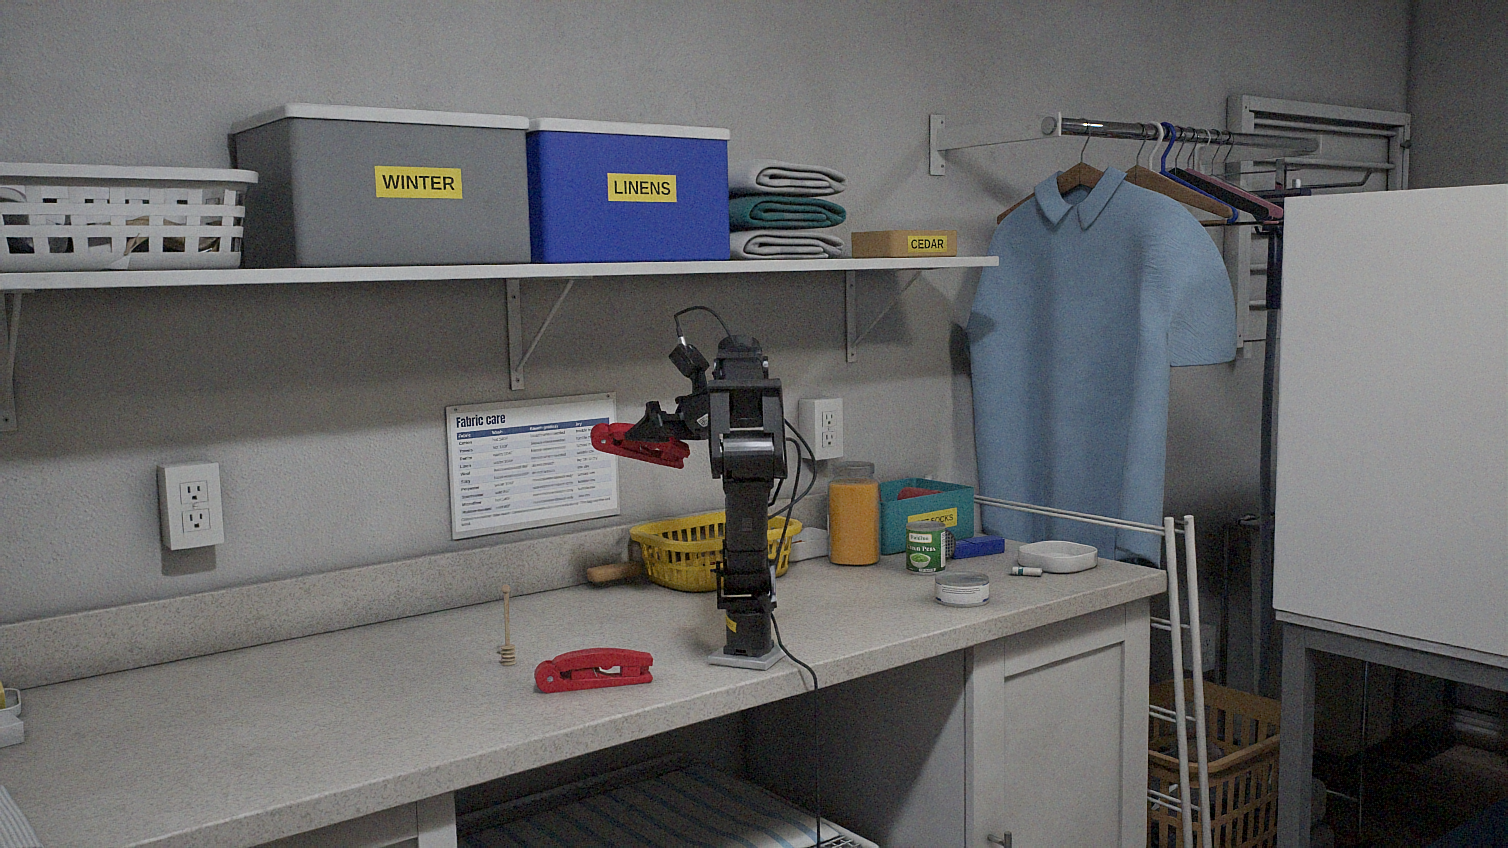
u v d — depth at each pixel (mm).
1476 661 2048
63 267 1472
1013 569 2191
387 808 1376
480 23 2019
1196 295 2310
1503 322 1963
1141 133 2546
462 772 1426
